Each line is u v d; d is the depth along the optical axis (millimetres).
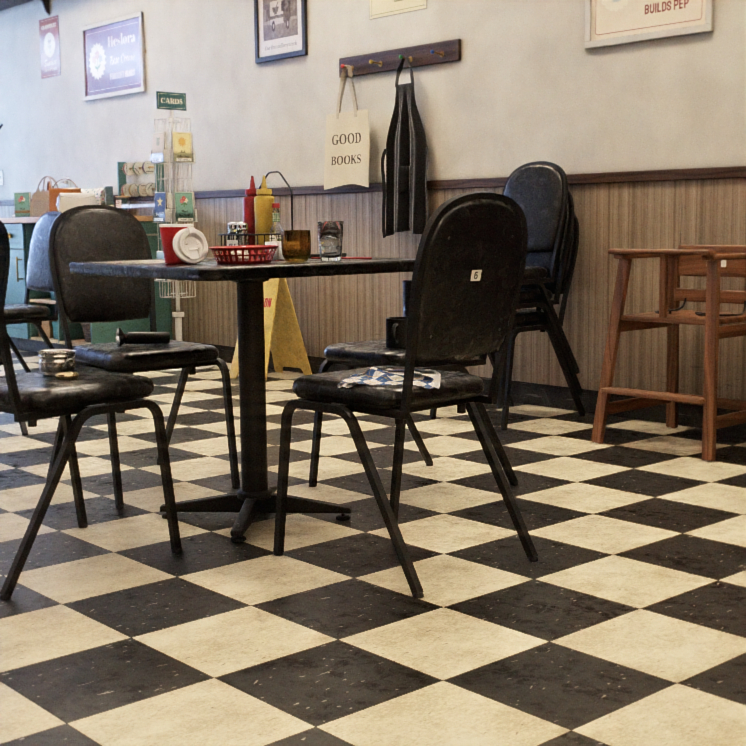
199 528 3397
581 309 5315
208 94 7299
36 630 2560
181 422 5203
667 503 3628
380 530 3351
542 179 5209
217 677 2283
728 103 4688
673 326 4805
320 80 6505
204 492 3849
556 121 5328
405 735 2017
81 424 2890
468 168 5750
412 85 5895
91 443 4730
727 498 3683
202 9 7265
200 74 7343
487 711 2111
